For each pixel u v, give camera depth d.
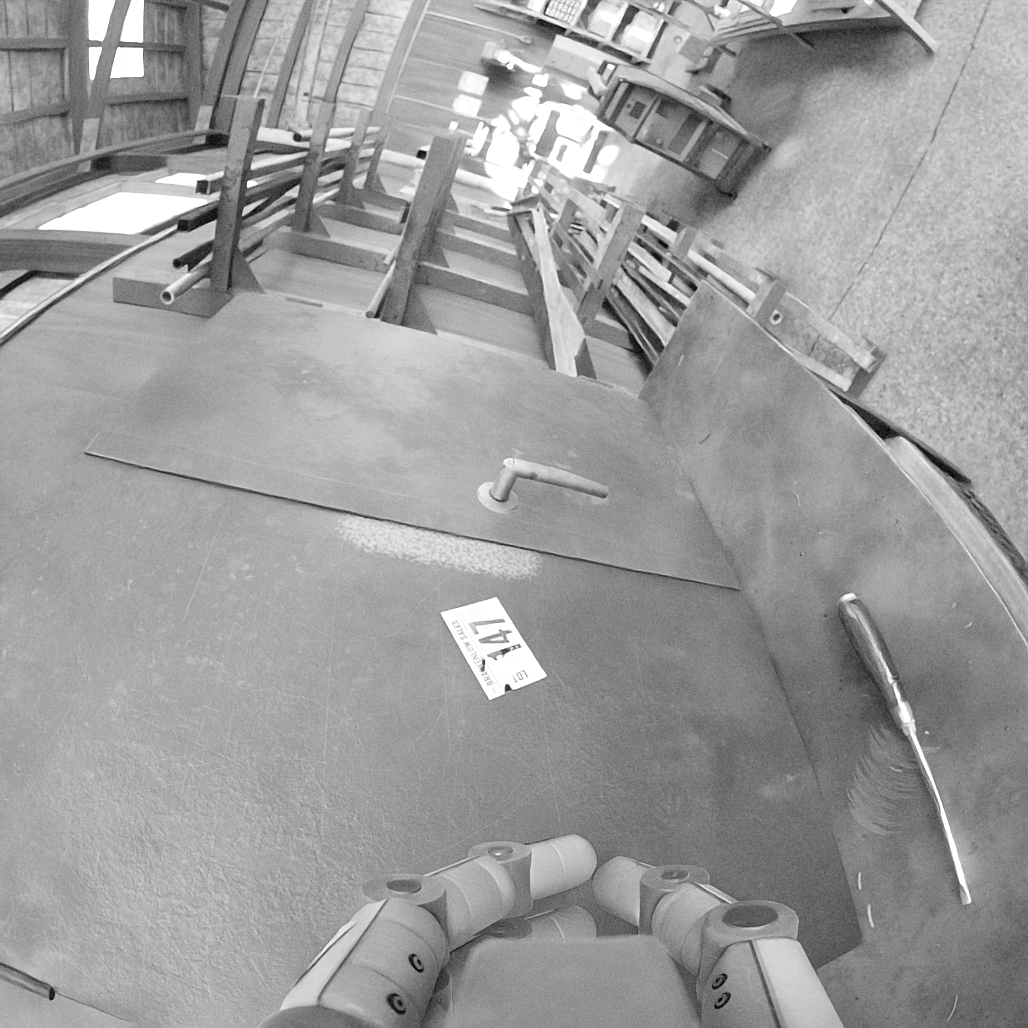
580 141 4.601
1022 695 0.216
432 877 0.091
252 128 0.783
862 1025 0.198
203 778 0.219
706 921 0.078
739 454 0.583
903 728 0.294
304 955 0.174
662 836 0.290
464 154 4.221
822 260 1.588
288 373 0.515
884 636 0.347
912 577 0.333
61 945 0.110
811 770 0.370
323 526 0.382
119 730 0.213
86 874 0.148
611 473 0.601
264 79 3.764
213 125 3.979
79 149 2.247
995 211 0.839
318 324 0.621
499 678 0.341
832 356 1.518
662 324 1.674
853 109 1.357
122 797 0.189
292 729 0.262
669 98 1.765
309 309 0.646
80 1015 0.168
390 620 0.345
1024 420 0.825
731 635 0.465
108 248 1.252
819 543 0.440
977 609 0.270
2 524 0.486
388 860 0.229
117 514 0.308
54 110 1.780
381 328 0.673
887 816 0.289
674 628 0.444
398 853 0.233
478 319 1.611
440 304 1.601
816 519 0.449
